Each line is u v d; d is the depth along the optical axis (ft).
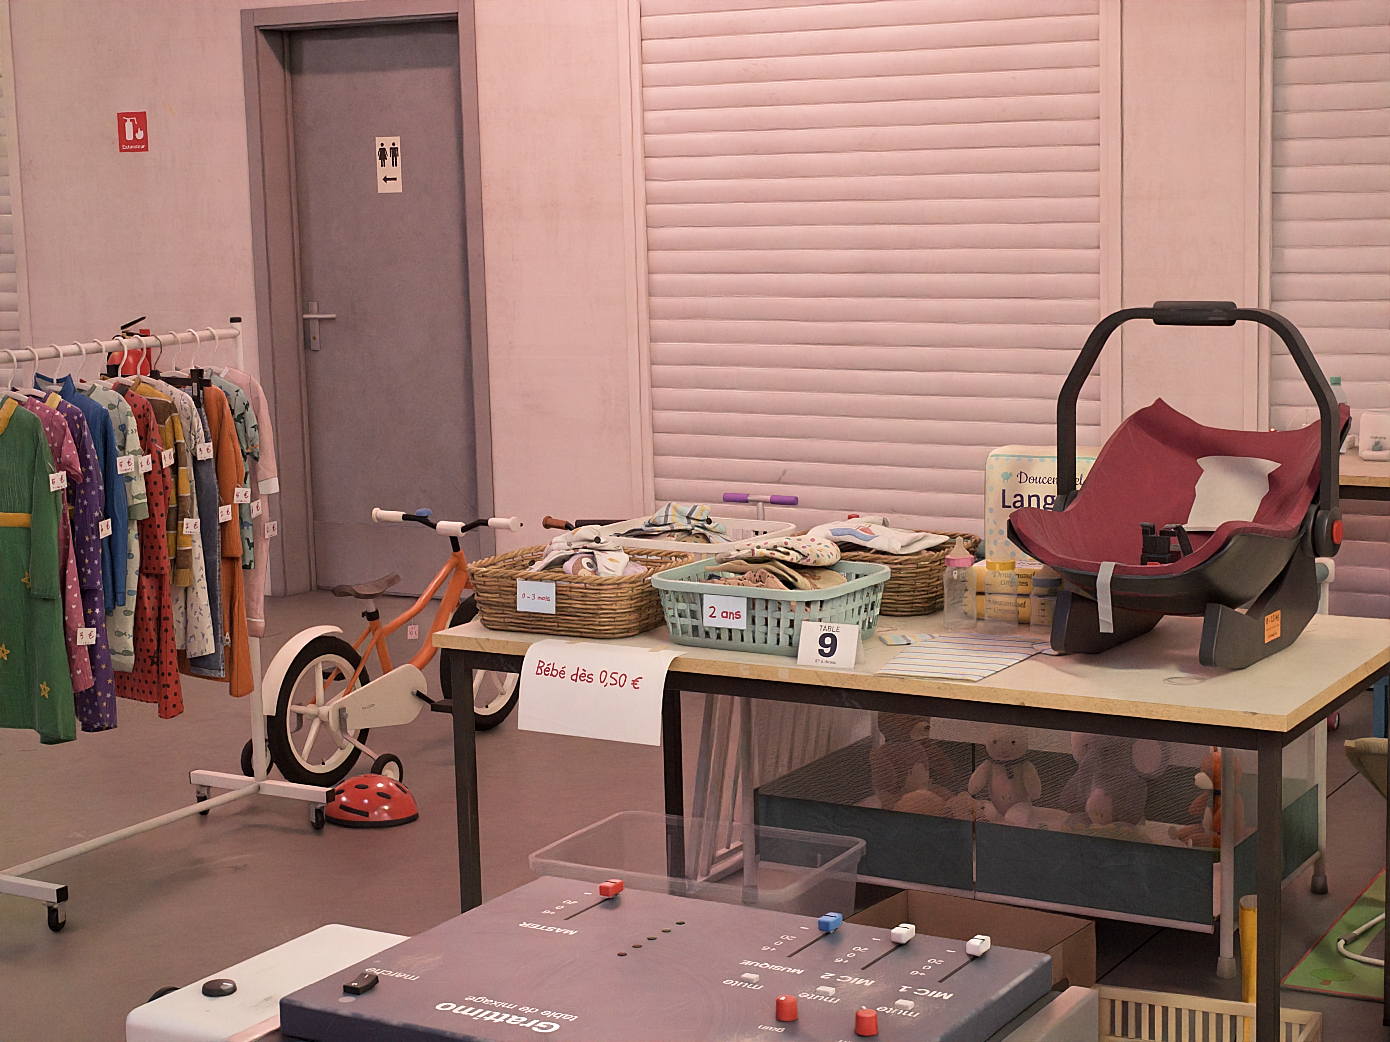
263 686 19.973
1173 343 23.592
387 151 28.835
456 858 18.429
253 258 29.441
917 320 25.123
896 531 15.288
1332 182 22.683
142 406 17.566
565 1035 5.685
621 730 13.731
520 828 19.214
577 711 13.884
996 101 24.305
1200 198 23.251
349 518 29.927
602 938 6.388
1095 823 16.306
